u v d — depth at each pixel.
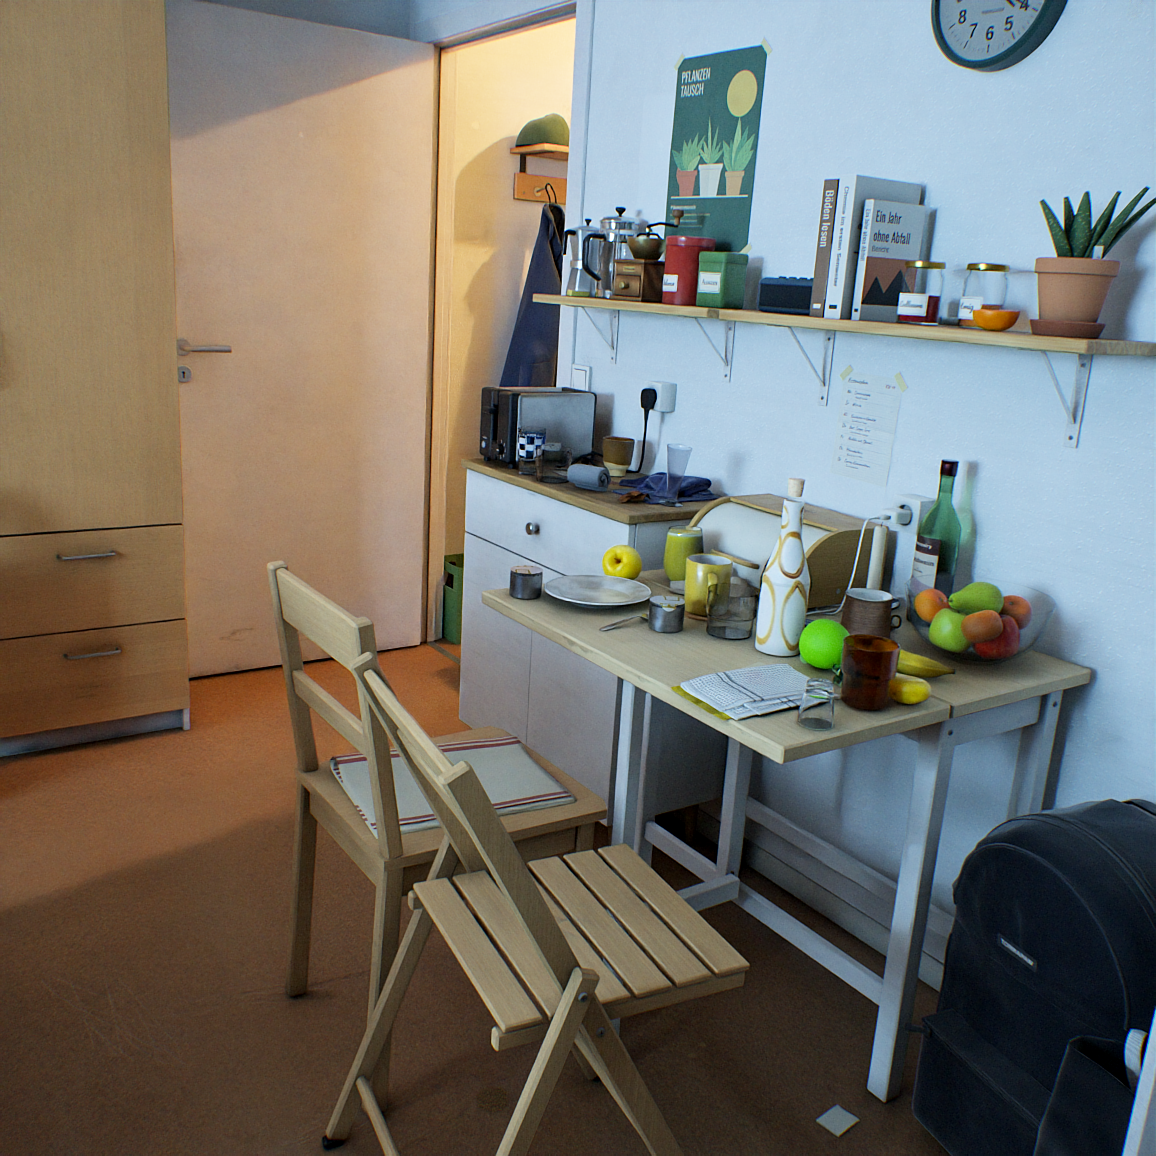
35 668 2.883
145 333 2.827
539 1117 1.318
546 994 1.379
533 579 2.024
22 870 2.410
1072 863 1.526
